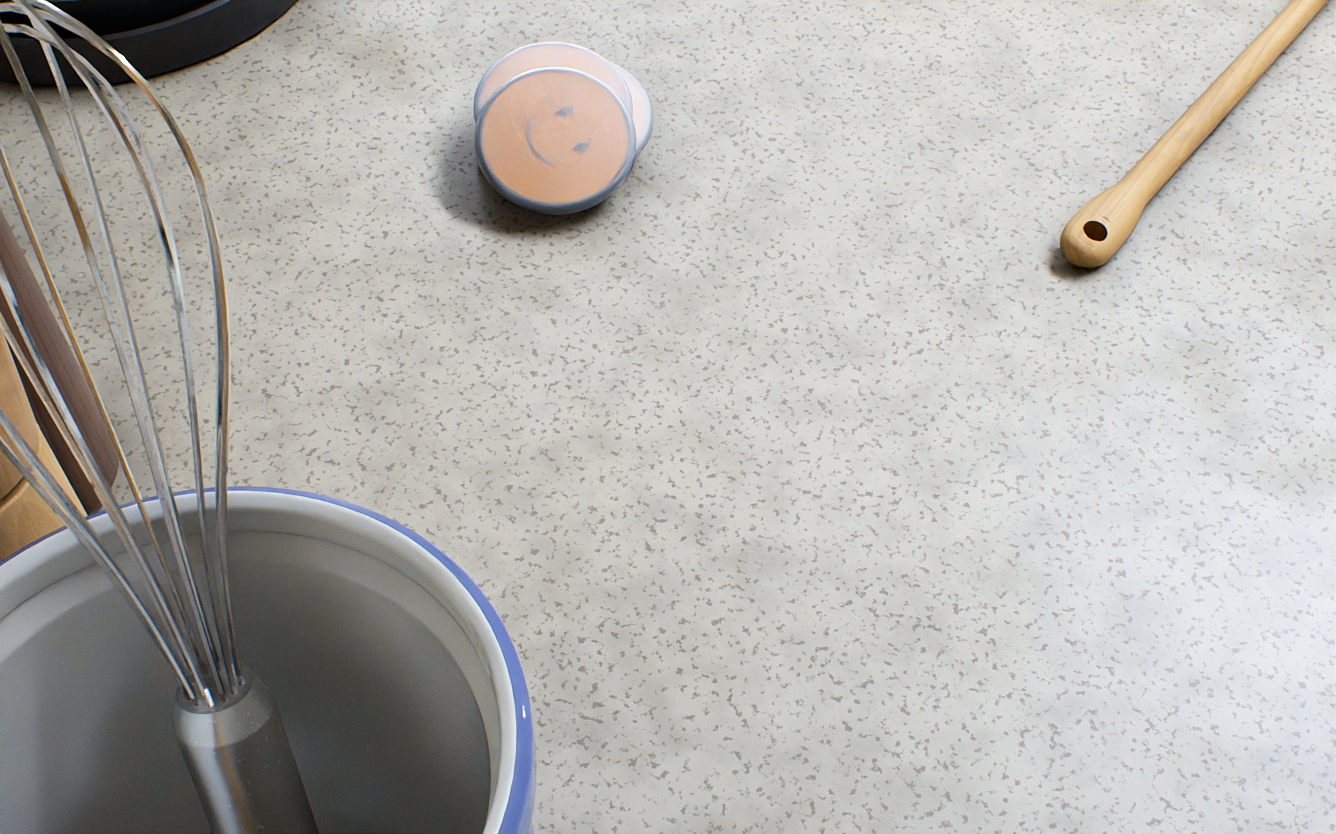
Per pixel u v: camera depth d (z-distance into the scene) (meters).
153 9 0.683
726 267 0.626
